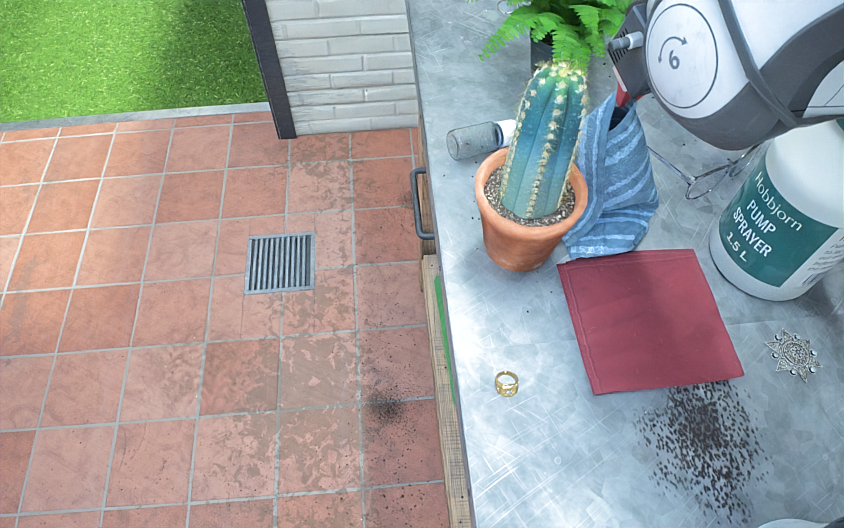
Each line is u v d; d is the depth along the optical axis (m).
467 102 0.766
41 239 1.714
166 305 1.601
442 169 0.702
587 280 0.614
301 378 1.494
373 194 1.828
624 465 0.515
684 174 0.645
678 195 0.687
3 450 1.371
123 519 1.296
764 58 0.236
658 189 0.691
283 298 1.623
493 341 0.580
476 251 0.638
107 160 1.893
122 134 1.957
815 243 0.520
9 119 2.010
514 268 0.616
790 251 0.540
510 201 0.550
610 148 0.570
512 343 0.579
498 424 0.534
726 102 0.258
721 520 0.490
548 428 0.533
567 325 0.591
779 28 0.226
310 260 1.704
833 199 0.481
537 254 0.584
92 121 1.987
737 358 0.562
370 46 1.689
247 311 1.596
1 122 1.995
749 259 0.581
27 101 2.064
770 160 0.527
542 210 0.547
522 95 0.776
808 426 0.536
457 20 0.864
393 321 1.588
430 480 1.363
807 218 0.504
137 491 1.331
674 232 0.657
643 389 0.547
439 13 0.873
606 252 0.624
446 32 0.847
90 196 1.807
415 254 1.708
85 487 1.332
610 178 0.596
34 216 1.761
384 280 1.658
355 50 1.696
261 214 1.779
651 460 0.518
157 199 1.807
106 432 1.405
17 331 1.547
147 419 1.426
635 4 0.456
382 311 1.604
